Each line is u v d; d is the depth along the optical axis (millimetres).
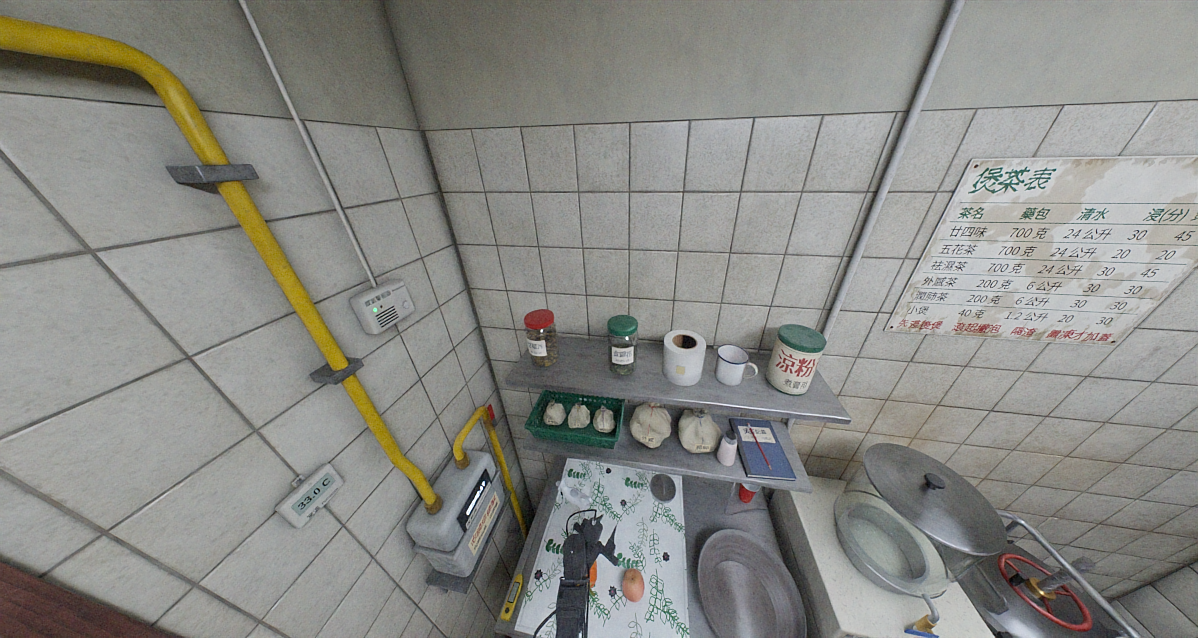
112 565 359
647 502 1158
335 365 553
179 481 408
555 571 972
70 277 323
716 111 642
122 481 363
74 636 332
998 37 520
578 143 720
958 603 761
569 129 708
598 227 813
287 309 515
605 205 781
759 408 716
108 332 348
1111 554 1066
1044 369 786
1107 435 846
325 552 600
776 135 643
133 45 353
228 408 450
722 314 875
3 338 292
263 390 489
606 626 856
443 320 896
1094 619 799
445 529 764
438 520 775
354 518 656
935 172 626
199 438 423
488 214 852
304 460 554
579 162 741
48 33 280
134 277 363
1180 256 618
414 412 805
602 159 728
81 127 325
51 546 322
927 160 619
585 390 790
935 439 957
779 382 755
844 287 752
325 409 585
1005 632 762
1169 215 590
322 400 578
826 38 558
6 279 292
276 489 514
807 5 542
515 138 740
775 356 754
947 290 729
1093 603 833
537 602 905
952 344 797
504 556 1379
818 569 833
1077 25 498
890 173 622
